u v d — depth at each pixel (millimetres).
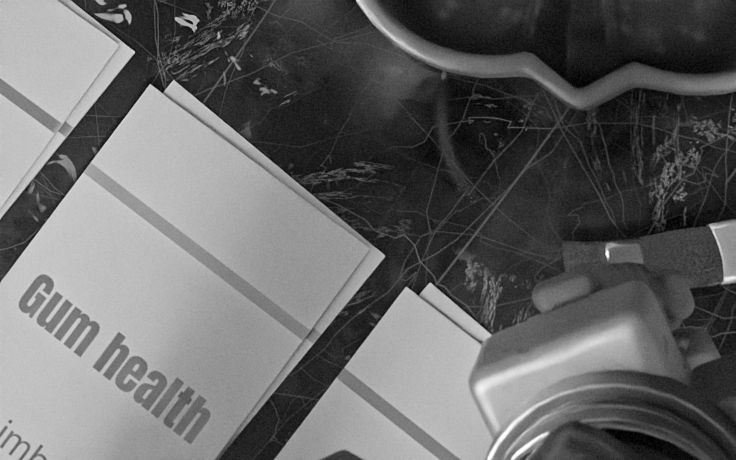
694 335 601
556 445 441
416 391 688
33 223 722
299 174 712
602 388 473
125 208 715
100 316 708
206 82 723
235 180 712
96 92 727
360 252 701
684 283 598
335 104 716
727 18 685
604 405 470
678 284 595
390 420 688
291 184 710
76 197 718
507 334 513
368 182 708
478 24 704
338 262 701
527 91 707
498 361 494
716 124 696
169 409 698
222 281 705
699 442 458
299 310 699
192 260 708
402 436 686
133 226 713
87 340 707
